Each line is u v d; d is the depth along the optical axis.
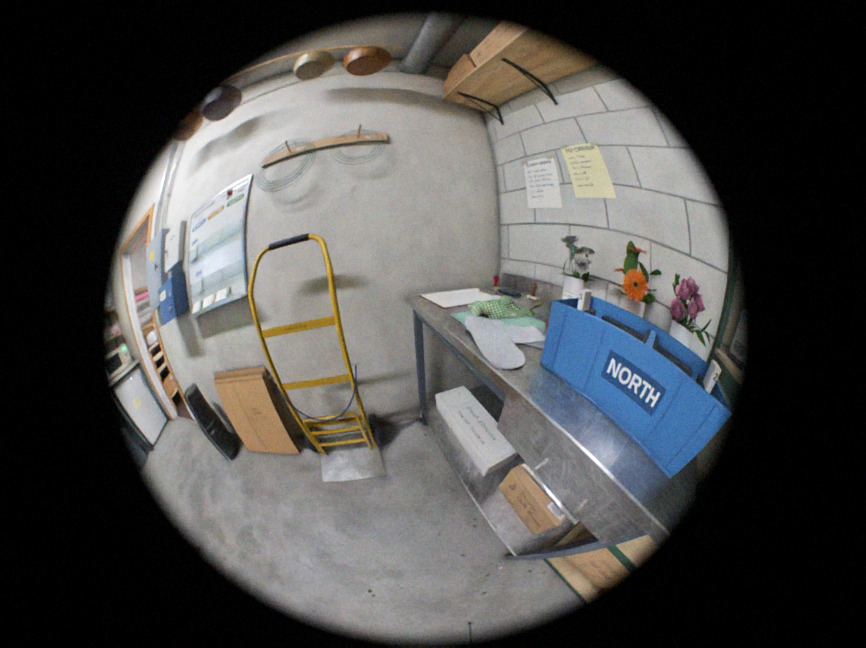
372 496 0.689
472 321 0.509
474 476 0.661
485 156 0.765
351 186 0.656
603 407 0.185
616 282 0.424
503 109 0.442
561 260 0.660
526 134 0.471
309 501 0.559
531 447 0.260
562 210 0.558
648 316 0.298
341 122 0.443
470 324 0.503
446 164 0.739
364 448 0.990
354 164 0.608
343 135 0.471
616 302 0.442
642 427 0.096
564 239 0.465
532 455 0.255
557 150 0.391
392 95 0.404
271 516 0.327
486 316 0.565
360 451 0.966
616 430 0.143
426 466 0.892
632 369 0.139
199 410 0.410
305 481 0.682
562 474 0.179
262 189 0.440
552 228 0.649
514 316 0.580
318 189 0.604
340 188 0.642
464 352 0.437
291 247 0.666
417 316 0.871
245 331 0.687
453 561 0.304
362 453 0.953
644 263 0.272
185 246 0.271
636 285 0.243
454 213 0.863
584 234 0.504
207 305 0.488
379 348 0.992
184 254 0.287
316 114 0.337
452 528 0.510
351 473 0.809
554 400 0.243
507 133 0.570
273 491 0.513
